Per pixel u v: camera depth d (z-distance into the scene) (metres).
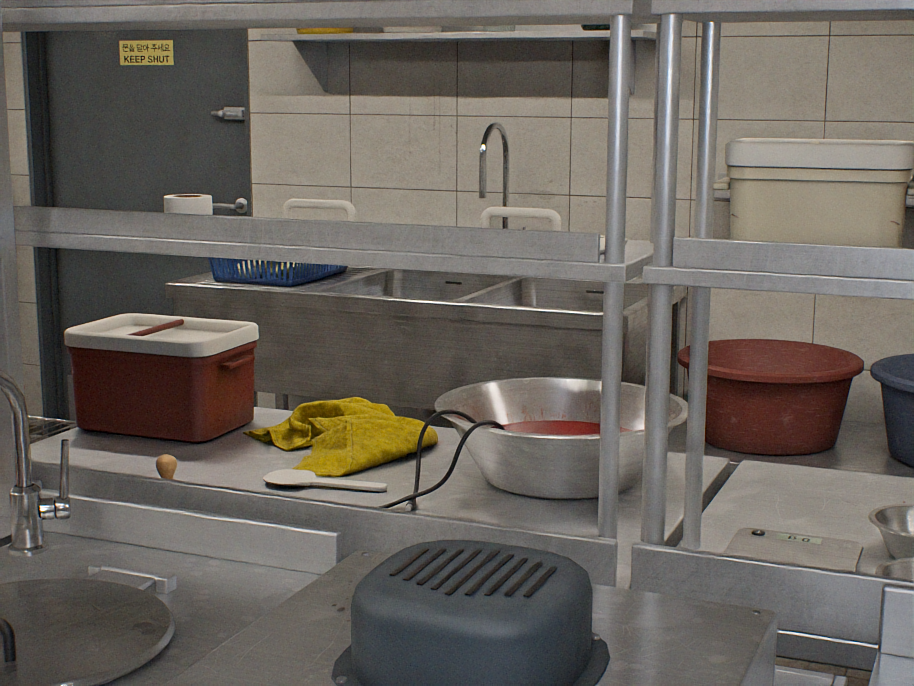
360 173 4.746
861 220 1.559
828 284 1.519
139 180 5.223
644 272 1.599
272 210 4.908
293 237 1.771
